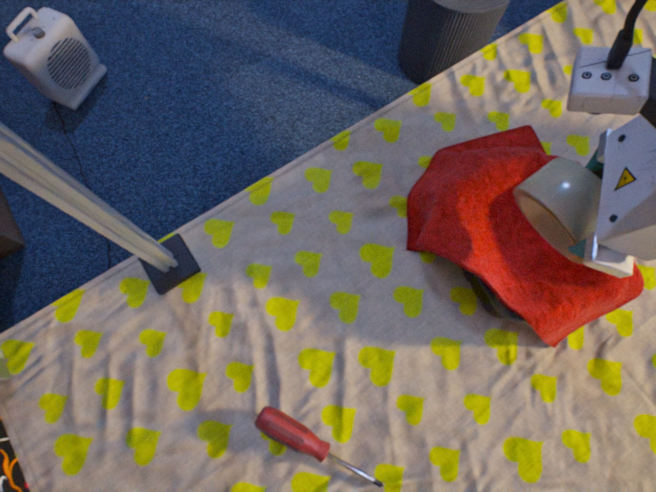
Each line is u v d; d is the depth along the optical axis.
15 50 1.221
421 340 0.502
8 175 0.260
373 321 0.509
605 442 0.469
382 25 1.555
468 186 0.488
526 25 0.653
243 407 0.478
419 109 0.604
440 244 0.466
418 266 0.531
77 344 0.499
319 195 0.561
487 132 0.592
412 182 0.568
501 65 0.629
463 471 0.459
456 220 0.476
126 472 0.457
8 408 0.477
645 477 0.458
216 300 0.516
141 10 1.572
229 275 0.526
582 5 0.666
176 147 1.391
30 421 0.473
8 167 0.256
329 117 1.430
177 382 0.486
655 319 0.511
